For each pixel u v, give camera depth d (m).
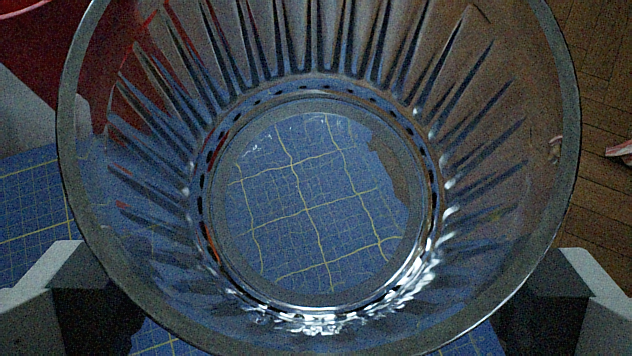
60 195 0.361
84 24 0.082
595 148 1.183
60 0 0.262
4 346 0.077
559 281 0.085
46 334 0.083
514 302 0.090
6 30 0.262
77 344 0.087
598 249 1.085
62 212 0.355
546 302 0.082
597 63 1.280
